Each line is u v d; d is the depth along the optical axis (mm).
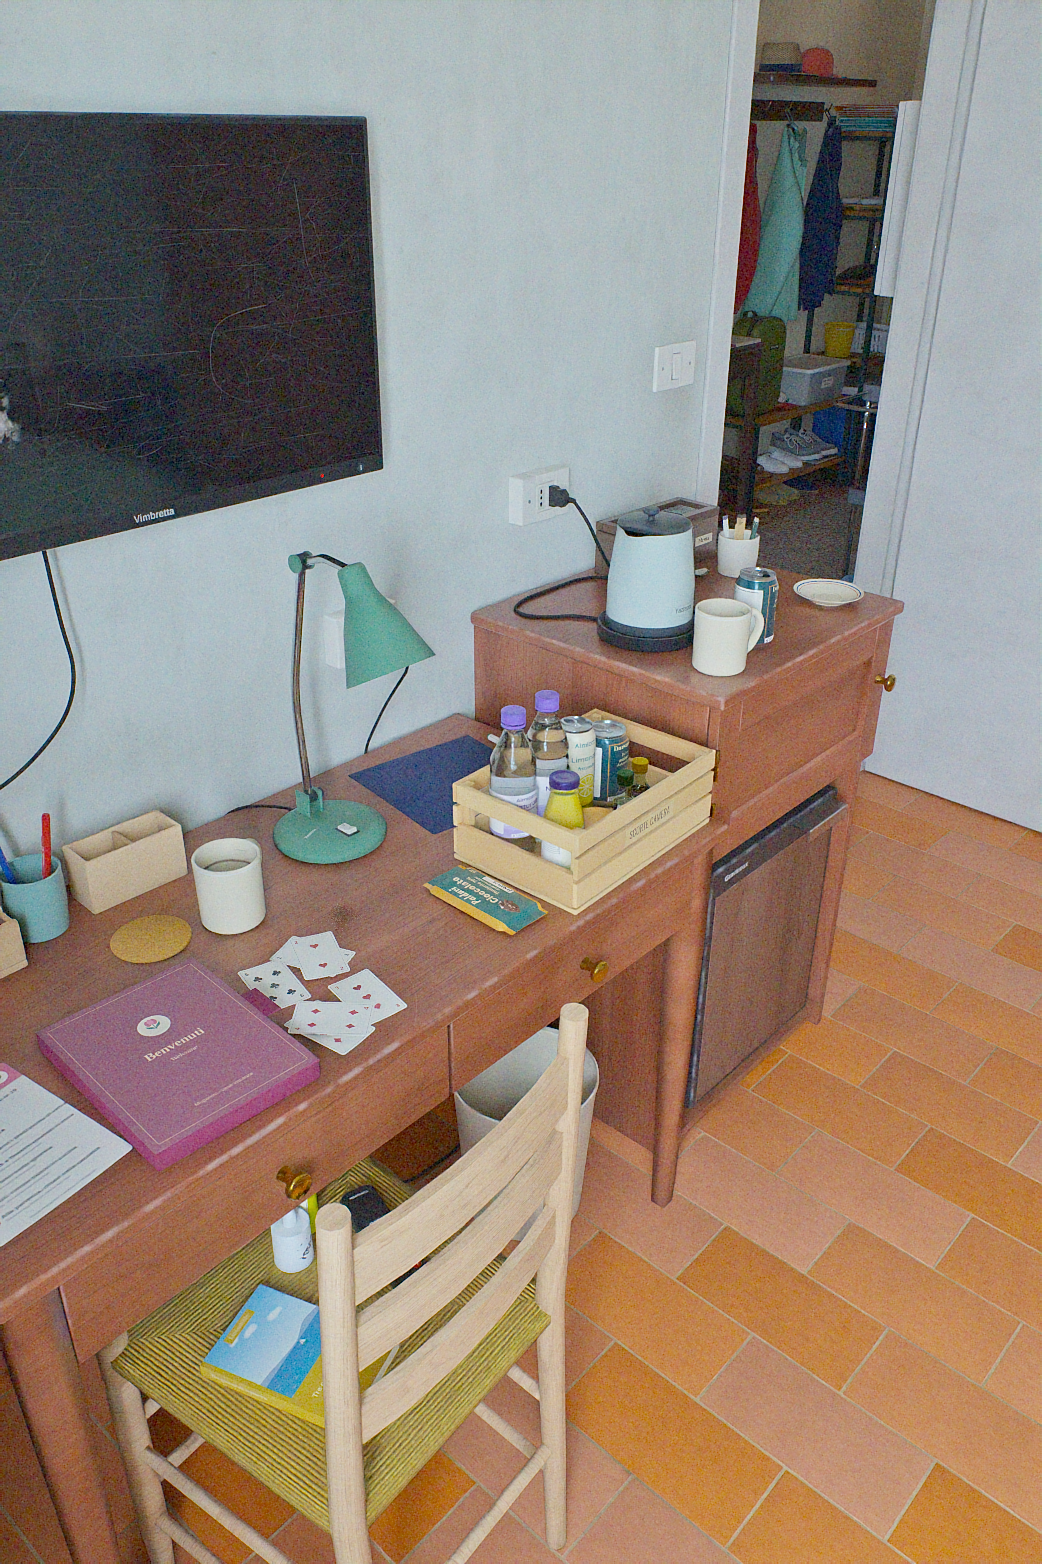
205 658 1659
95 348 1328
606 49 1843
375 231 1637
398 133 1614
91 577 1492
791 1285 1955
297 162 1437
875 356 6165
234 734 1740
